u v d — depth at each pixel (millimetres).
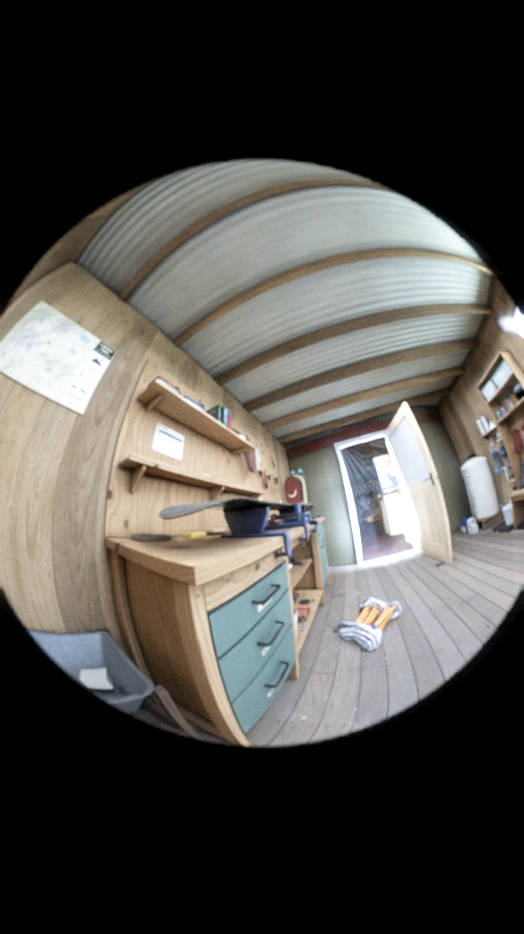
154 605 317
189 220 354
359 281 786
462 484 1765
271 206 328
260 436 2320
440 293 601
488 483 1026
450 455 1997
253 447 1507
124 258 435
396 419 1919
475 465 1237
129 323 726
